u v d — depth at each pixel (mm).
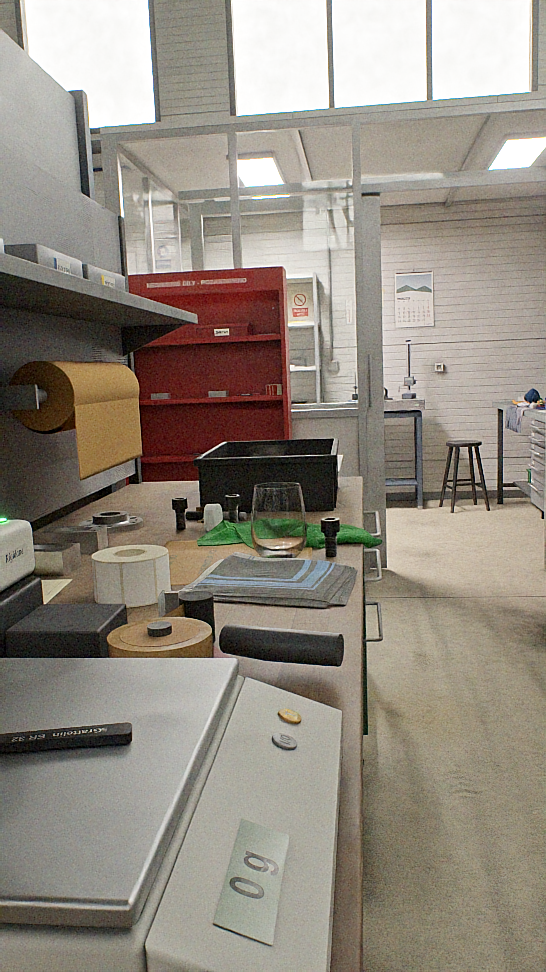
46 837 386
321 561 1142
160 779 437
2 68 1638
